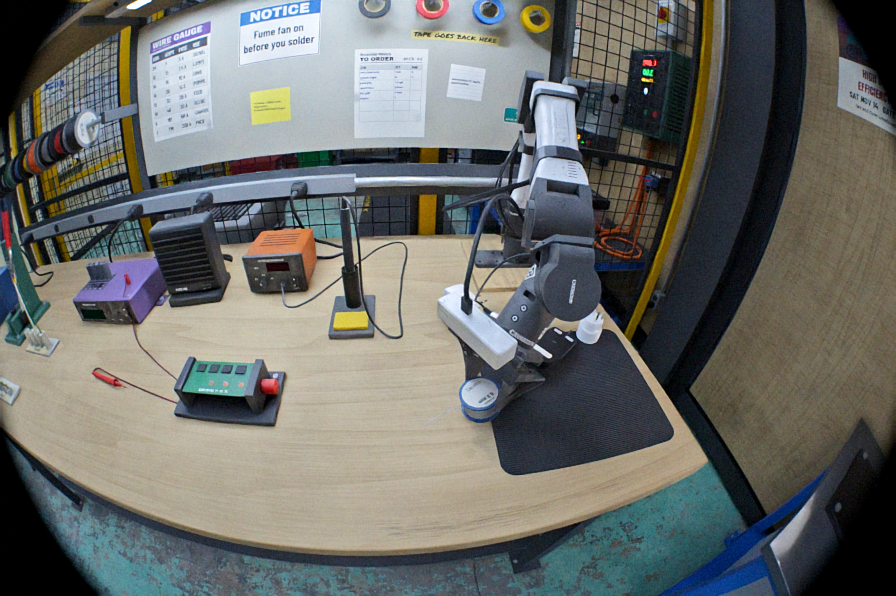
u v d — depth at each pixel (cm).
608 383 48.9
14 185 32.7
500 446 39.5
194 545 70.7
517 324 36.8
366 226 310.8
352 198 379.0
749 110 70.8
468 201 49.7
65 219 56.1
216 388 37.5
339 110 66.5
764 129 66.8
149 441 31.0
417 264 78.1
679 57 105.3
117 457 26.4
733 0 56.3
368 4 53.9
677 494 103.2
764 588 31.3
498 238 92.9
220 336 52.1
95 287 47.9
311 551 26.7
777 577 18.0
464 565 86.7
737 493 88.6
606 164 197.1
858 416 38.9
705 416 122.1
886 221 32.3
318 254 79.7
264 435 37.5
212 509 26.5
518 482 35.5
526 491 34.4
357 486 33.7
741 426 96.2
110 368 39.1
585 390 47.8
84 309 44.8
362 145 72.0
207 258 56.1
